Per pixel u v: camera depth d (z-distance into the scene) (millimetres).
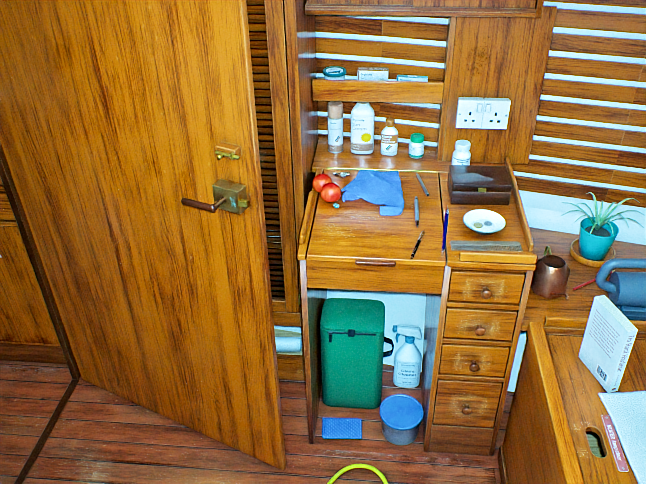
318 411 2156
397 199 1782
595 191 1954
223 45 1222
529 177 1998
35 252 1966
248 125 1298
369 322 1977
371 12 1642
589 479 1311
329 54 1965
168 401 2068
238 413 1906
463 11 1620
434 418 1924
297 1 1537
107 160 1565
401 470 1966
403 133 2043
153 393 2086
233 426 1960
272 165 1776
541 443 1510
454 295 1643
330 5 1657
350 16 1883
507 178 1763
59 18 1386
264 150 1749
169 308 1781
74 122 1547
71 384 2264
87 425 2122
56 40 1426
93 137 1544
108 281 1854
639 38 1686
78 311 2030
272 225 1891
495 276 1595
